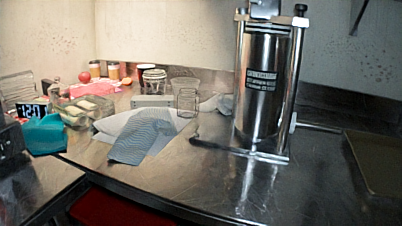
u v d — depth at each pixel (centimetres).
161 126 65.5
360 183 42.0
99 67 115.3
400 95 71.8
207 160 52.2
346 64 78.7
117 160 49.9
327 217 34.2
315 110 84.4
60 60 101.2
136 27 108.8
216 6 91.1
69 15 99.3
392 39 66.5
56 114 64.0
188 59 104.7
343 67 79.6
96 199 117.2
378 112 76.5
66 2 95.0
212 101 83.7
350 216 33.5
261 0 46.4
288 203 38.6
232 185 44.0
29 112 67.3
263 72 51.3
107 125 65.8
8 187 36.6
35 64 87.6
